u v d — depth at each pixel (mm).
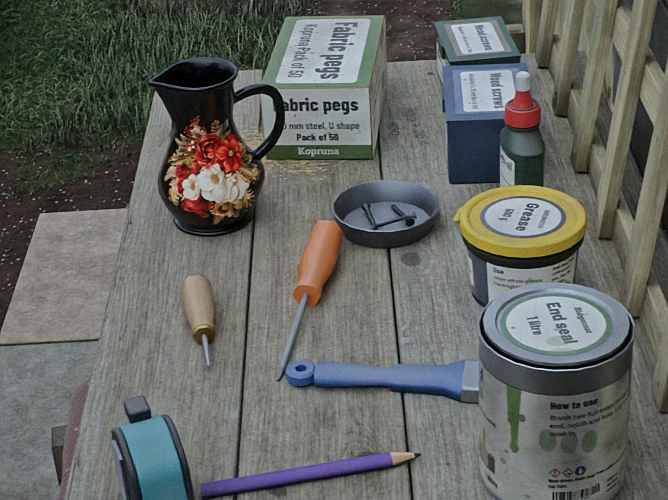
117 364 1149
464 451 1028
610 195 1247
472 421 1058
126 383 1125
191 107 1258
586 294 962
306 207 1356
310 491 1000
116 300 1233
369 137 1419
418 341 1152
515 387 914
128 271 1273
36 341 2595
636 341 1134
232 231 1320
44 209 3035
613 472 956
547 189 1204
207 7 4013
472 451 1027
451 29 1562
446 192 1366
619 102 1217
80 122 3343
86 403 1105
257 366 1135
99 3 4095
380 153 1448
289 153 1438
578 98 1459
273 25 3815
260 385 1112
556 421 915
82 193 3084
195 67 1302
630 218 1243
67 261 2835
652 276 1159
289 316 1195
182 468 951
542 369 896
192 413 1086
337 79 1410
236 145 1295
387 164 1423
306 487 1004
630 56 1187
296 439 1051
